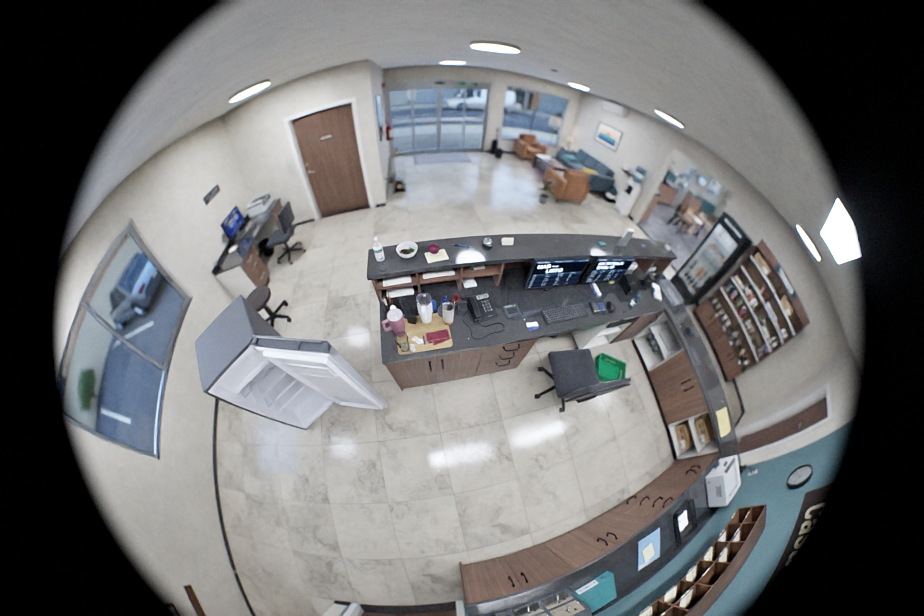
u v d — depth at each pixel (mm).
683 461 1547
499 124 5113
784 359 1096
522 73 3578
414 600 1084
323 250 3235
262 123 1753
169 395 1044
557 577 803
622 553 811
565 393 1808
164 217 918
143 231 640
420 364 1697
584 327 1763
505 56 1644
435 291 1854
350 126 2513
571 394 1622
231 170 1969
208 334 948
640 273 2198
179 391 1212
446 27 674
